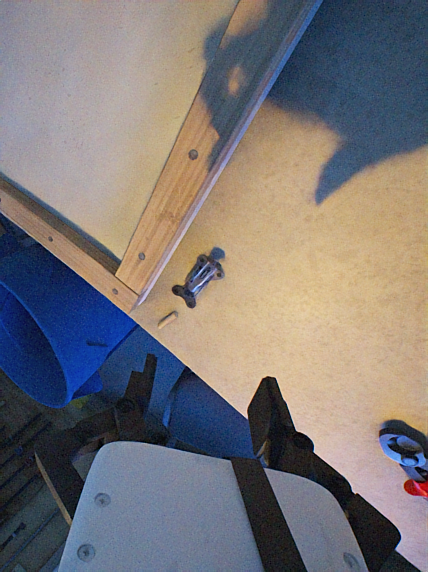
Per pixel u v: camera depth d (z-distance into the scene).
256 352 0.310
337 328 0.232
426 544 0.256
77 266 0.389
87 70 0.248
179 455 0.104
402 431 0.221
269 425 0.129
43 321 0.825
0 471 2.003
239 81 0.162
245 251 0.262
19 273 0.899
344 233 0.194
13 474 1.957
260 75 0.152
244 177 0.227
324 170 0.183
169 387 1.794
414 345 0.192
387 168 0.157
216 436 1.010
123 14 0.199
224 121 0.182
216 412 0.953
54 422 2.323
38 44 0.263
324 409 0.279
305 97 0.168
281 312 0.266
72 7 0.220
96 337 0.993
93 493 0.092
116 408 0.136
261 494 0.085
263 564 0.064
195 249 0.301
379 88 0.140
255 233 0.246
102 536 0.078
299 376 0.284
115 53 0.222
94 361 1.006
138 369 1.922
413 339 0.191
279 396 0.135
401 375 0.208
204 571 0.066
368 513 0.090
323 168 0.183
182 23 0.178
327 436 0.291
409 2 0.113
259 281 0.267
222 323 0.325
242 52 0.151
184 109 0.214
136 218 0.312
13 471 2.016
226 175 0.237
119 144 0.274
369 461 0.265
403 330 0.193
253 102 0.170
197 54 0.184
